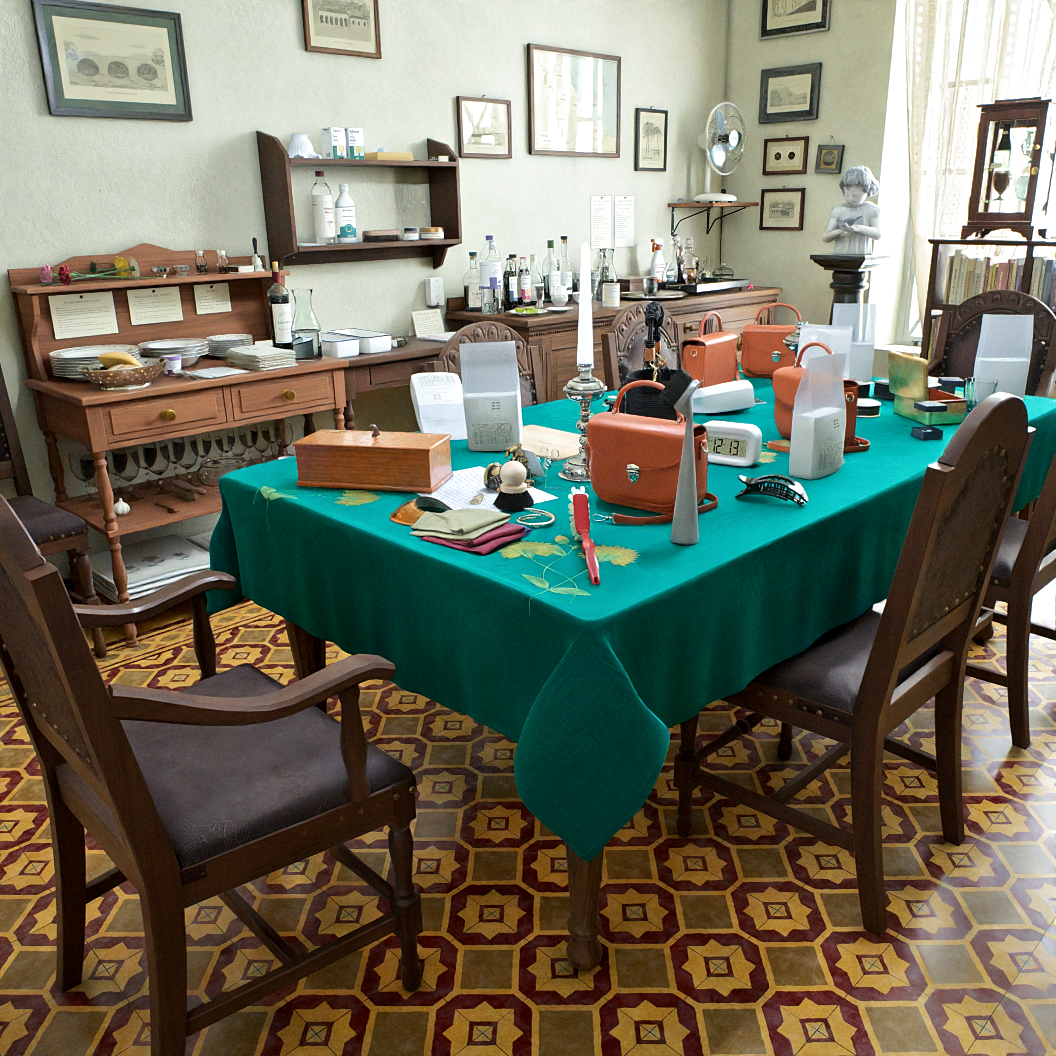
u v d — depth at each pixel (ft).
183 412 9.338
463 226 13.338
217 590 6.680
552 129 14.048
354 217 11.652
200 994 5.284
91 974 5.429
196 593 5.482
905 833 6.546
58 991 5.310
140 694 3.840
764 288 16.260
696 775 6.320
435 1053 4.894
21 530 3.589
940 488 4.675
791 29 15.627
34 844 6.565
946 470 4.660
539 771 4.379
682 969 5.413
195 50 10.185
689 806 6.470
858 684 5.519
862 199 14.221
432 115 12.544
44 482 10.100
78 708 3.682
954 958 5.450
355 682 4.406
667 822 6.711
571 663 4.239
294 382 10.148
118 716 3.796
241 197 10.936
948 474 4.664
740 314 15.751
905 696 5.598
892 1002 5.157
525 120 13.700
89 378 8.871
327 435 6.413
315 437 6.362
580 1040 4.958
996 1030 4.966
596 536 5.283
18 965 5.498
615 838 6.550
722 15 16.292
